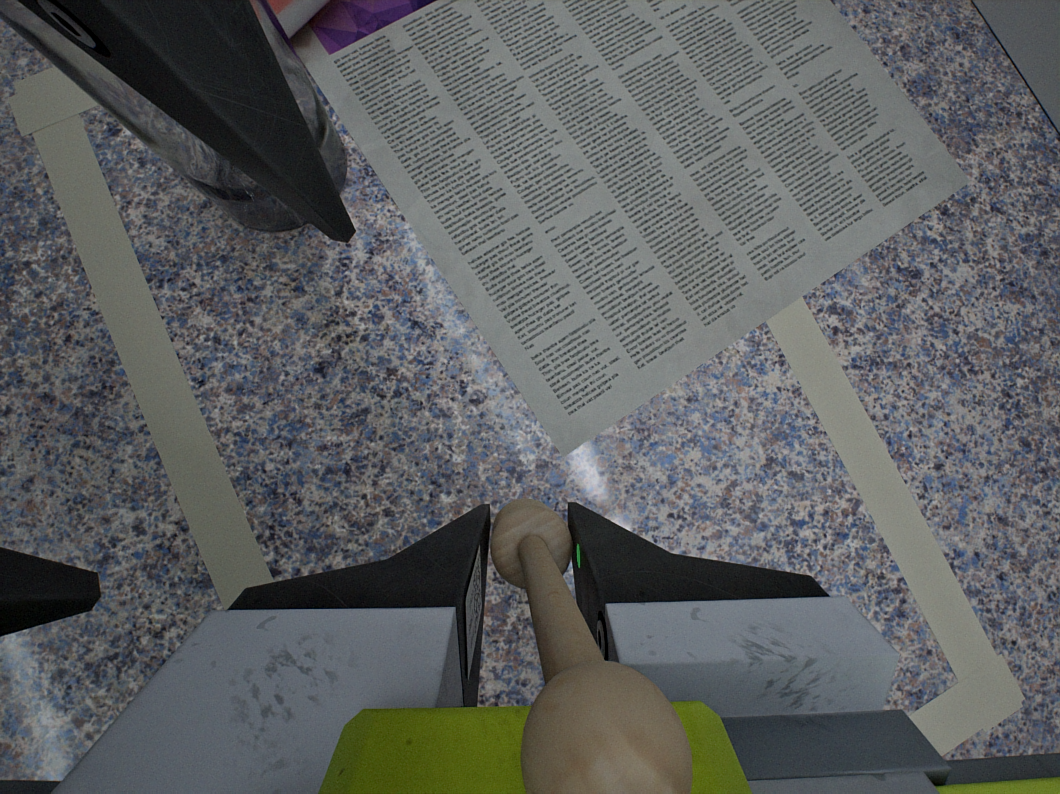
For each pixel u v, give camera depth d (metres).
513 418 0.235
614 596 0.074
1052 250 0.265
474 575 0.089
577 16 0.264
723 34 0.269
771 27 0.271
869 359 0.250
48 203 0.235
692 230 0.252
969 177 0.267
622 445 0.237
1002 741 0.229
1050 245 0.265
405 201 0.245
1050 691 0.234
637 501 0.234
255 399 0.229
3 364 0.224
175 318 0.232
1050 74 0.266
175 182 0.240
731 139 0.260
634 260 0.248
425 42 0.257
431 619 0.066
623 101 0.259
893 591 0.235
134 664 0.211
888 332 0.252
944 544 0.240
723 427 0.241
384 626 0.065
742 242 0.253
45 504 0.217
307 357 0.233
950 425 0.248
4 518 0.216
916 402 0.248
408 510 0.227
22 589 0.057
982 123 0.272
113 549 0.217
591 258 0.247
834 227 0.257
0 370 0.224
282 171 0.060
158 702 0.053
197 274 0.235
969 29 0.280
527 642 0.223
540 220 0.248
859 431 0.244
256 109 0.054
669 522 0.233
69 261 0.232
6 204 0.234
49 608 0.058
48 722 0.206
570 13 0.264
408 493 0.228
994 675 0.233
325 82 0.251
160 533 0.219
